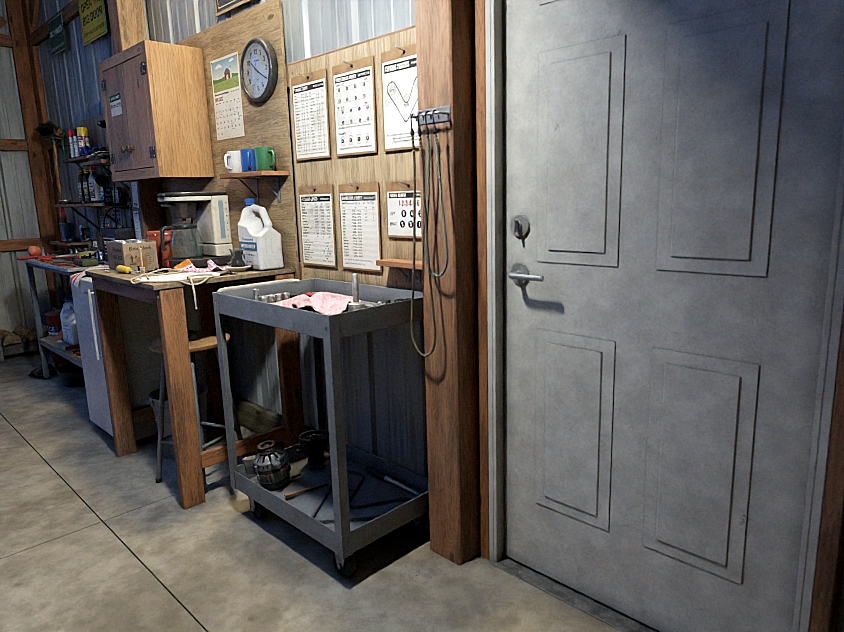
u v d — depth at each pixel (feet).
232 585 6.257
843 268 3.871
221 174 8.783
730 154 4.339
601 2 4.856
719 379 4.641
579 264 5.368
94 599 6.098
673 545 5.127
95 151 12.711
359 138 7.094
